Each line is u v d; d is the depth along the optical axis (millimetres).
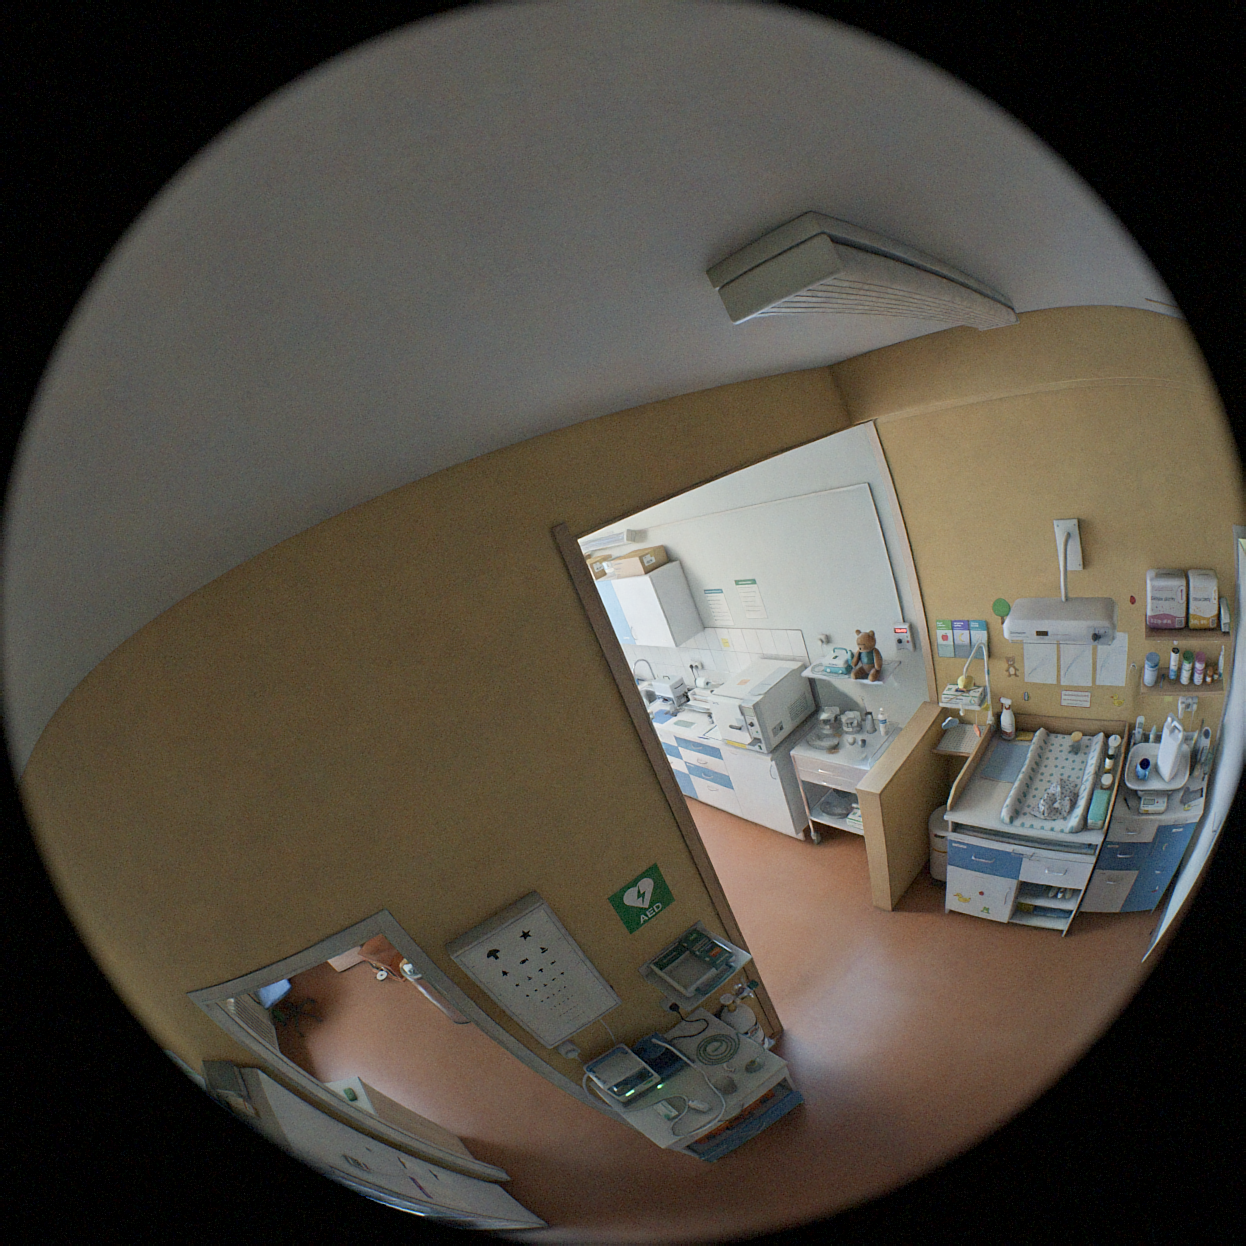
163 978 600
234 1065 620
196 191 55
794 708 3461
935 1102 986
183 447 317
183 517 472
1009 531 1984
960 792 2127
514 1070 2229
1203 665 921
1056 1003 1040
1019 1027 1115
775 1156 1131
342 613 1125
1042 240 371
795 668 3471
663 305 613
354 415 541
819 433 2041
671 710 4500
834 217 396
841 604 3077
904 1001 1864
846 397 2133
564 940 1349
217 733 937
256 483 557
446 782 1258
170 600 814
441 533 1255
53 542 186
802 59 99
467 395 700
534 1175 1227
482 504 1310
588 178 250
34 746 409
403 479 1122
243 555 919
